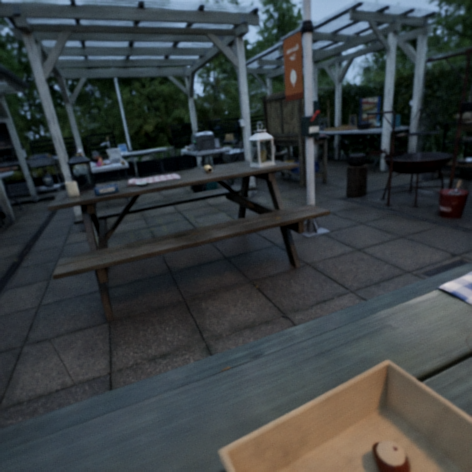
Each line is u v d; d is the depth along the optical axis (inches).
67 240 147.58
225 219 151.14
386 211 136.02
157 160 344.82
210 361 35.44
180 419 15.02
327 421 12.76
